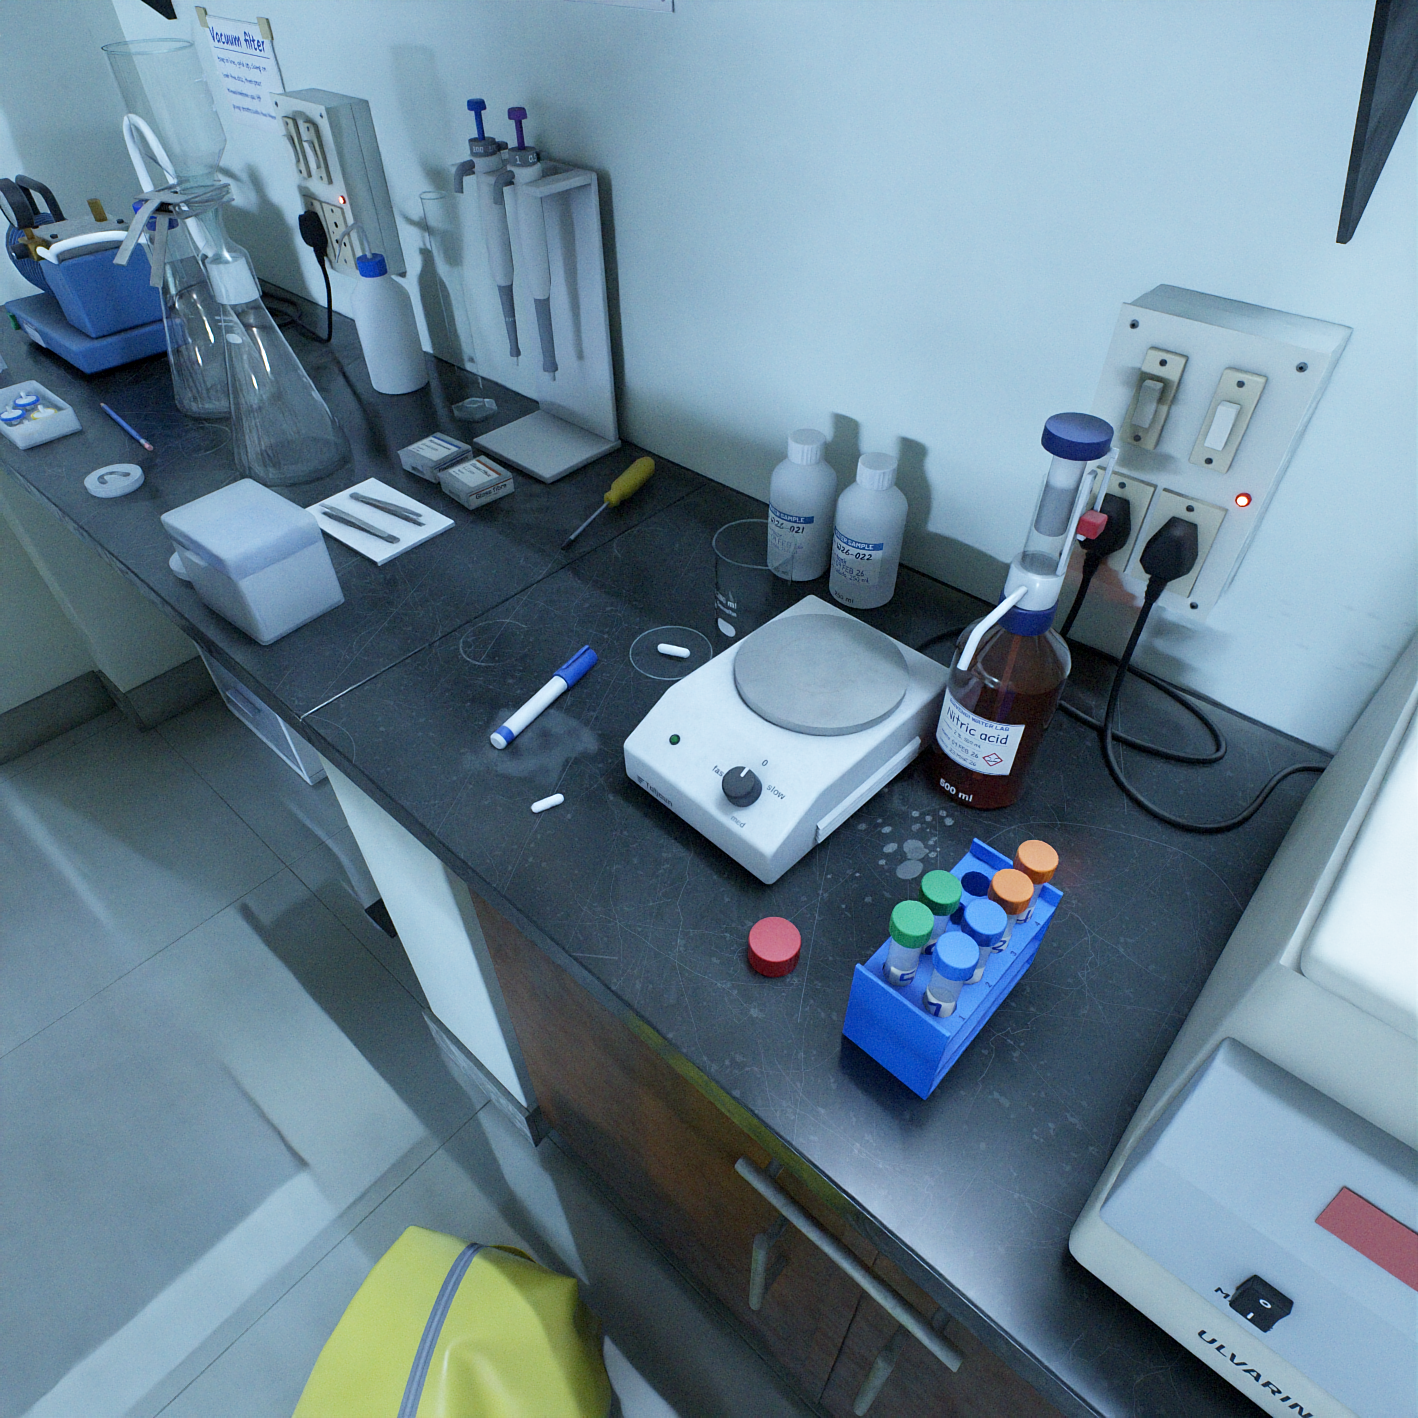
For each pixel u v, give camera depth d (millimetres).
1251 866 654
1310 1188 333
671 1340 1102
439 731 759
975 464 817
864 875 650
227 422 1170
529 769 727
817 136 754
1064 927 618
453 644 842
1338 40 515
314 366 1295
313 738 774
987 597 885
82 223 1211
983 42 635
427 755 739
